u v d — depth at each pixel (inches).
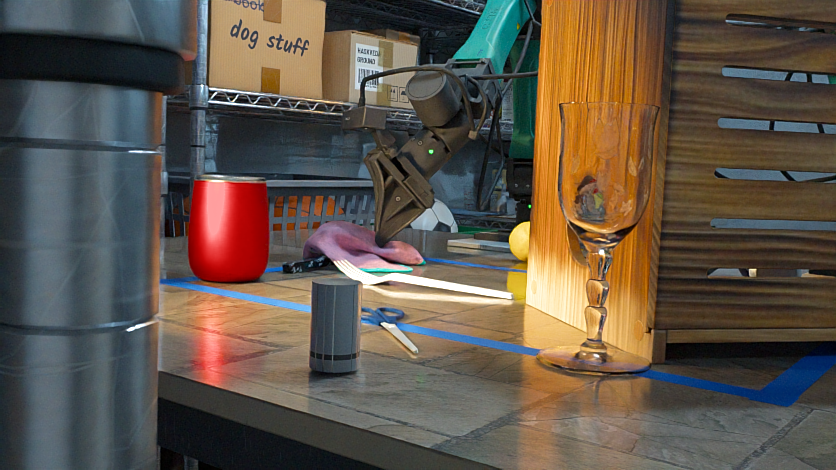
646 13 26.00
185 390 21.67
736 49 24.98
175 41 4.71
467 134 45.95
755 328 26.15
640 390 22.33
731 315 25.80
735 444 18.25
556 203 32.35
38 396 4.64
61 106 4.52
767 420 20.12
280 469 20.33
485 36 48.74
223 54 62.94
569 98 31.39
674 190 24.94
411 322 30.18
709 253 25.41
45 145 4.55
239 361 23.56
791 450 18.01
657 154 25.24
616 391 22.12
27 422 4.65
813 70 25.66
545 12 33.79
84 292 4.64
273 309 31.53
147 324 5.01
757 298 25.96
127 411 4.87
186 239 54.28
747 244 25.69
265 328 28.09
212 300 32.85
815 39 25.58
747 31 25.01
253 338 26.51
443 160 45.75
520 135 55.70
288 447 20.13
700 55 24.72
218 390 20.92
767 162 25.59
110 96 4.64
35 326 4.62
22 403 4.64
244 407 20.39
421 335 28.05
